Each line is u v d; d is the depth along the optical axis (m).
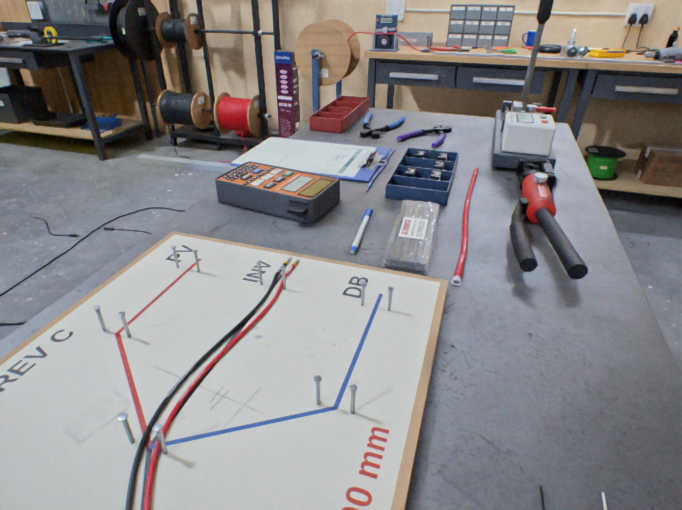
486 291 0.604
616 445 0.402
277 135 3.860
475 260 0.671
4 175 3.361
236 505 0.338
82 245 2.471
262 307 0.545
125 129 3.845
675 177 2.754
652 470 0.382
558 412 0.433
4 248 2.439
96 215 2.791
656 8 2.818
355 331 0.508
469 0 3.109
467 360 0.492
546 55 2.649
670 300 2.066
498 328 0.539
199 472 0.361
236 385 0.439
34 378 0.445
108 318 0.526
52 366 0.460
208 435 0.390
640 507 0.354
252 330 0.509
